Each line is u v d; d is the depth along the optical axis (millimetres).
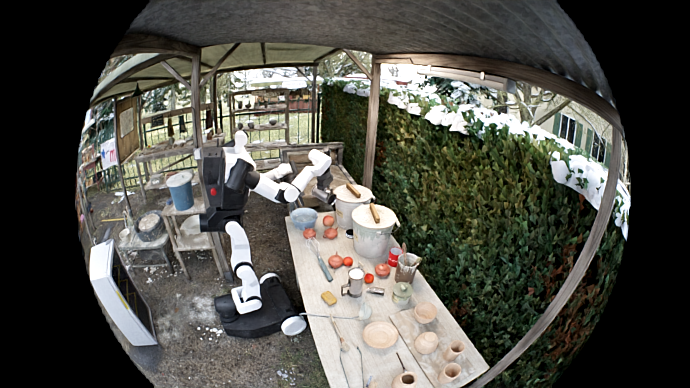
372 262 1526
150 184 3300
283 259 2563
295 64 3741
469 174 1256
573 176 619
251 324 1602
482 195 1204
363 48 1469
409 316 1136
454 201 1369
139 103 2878
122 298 910
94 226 2045
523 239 902
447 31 612
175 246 1851
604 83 200
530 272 860
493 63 728
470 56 834
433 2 412
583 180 586
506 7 263
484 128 1113
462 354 892
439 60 1031
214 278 2157
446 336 1005
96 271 727
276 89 3442
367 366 888
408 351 959
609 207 329
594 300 408
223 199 1228
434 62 1070
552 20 187
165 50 693
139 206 3074
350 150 3059
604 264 431
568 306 584
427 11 489
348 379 822
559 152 776
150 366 873
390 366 887
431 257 1671
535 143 807
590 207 554
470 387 862
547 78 510
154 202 3260
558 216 720
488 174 1104
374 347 951
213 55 2083
